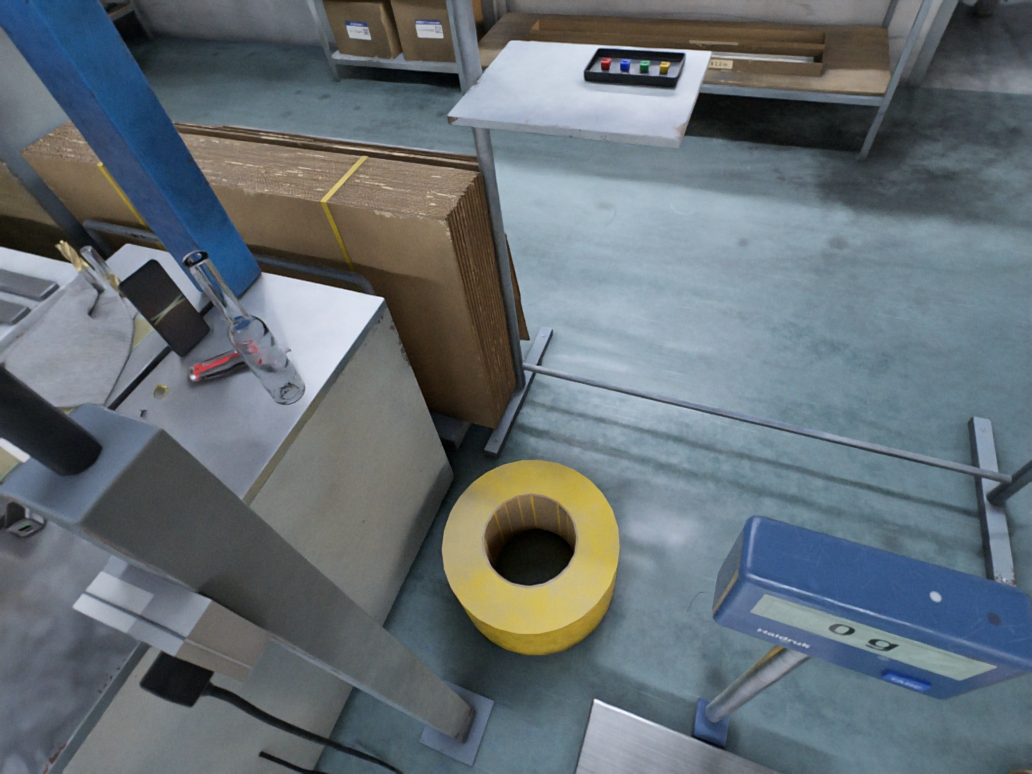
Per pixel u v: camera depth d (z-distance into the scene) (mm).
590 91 879
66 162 1272
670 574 1298
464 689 1185
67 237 1511
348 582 1040
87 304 960
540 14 2791
